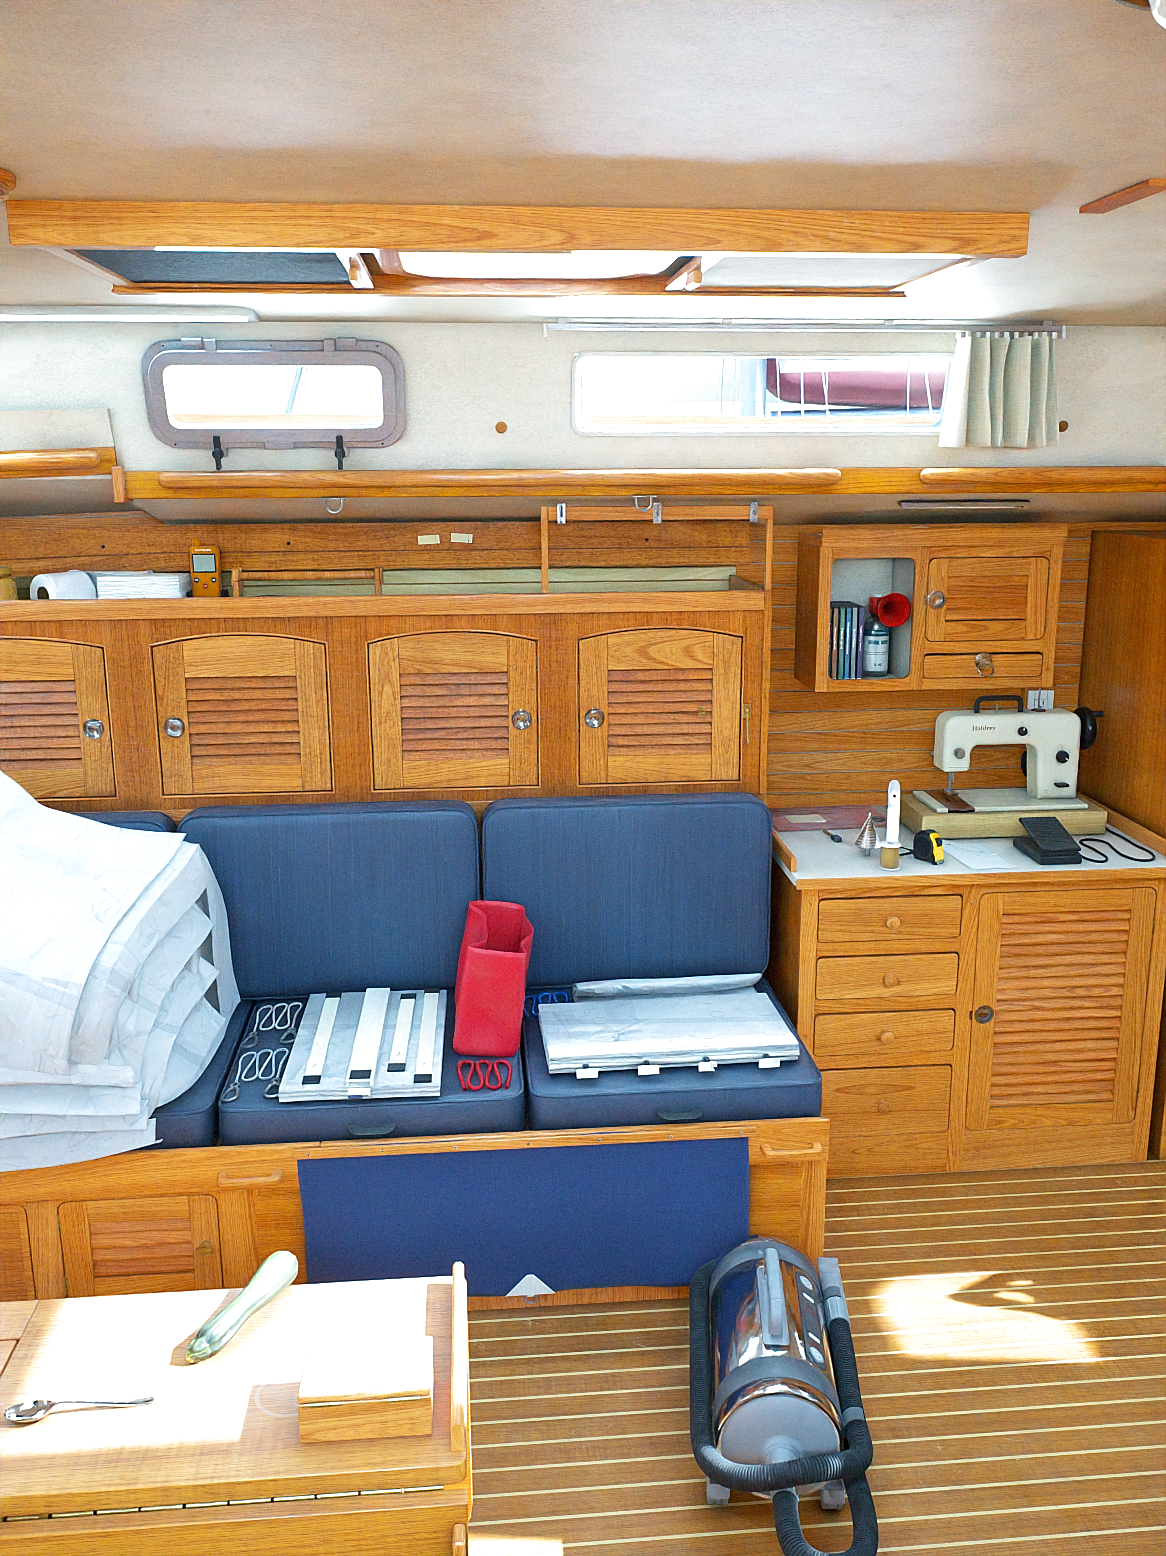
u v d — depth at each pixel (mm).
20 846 2588
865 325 2686
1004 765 3609
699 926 3071
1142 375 2849
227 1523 1218
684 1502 2173
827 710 3533
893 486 2898
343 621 2942
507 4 944
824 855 3120
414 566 3175
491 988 2700
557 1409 2386
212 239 1682
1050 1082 3145
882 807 3543
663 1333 2591
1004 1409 2381
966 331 2718
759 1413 2043
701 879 3050
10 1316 1472
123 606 2884
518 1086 2614
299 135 1326
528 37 1018
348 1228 2571
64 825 2648
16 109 1223
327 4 942
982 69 1108
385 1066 2623
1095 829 3265
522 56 1067
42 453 2647
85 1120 2411
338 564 3157
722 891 3062
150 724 2954
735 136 1337
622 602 2983
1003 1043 3120
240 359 2640
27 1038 2340
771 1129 2611
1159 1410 2377
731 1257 2420
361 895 2983
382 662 2970
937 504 3041
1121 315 2663
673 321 2681
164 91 1165
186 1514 1225
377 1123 2555
